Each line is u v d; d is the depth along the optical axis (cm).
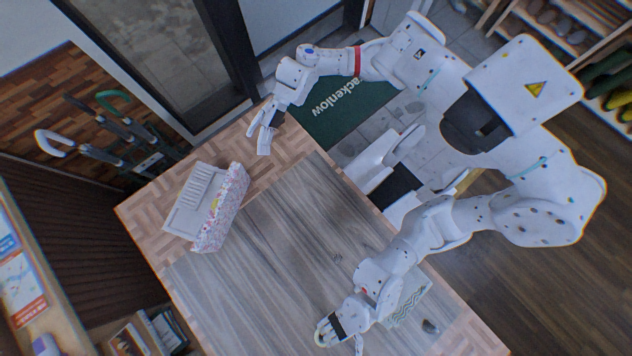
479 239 173.1
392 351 84.2
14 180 99.7
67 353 72.9
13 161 105.0
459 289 163.9
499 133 47.1
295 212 96.6
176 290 88.3
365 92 203.2
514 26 208.5
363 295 64.6
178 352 124.9
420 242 68.2
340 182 100.3
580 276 167.4
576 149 193.3
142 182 146.0
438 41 54.7
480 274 166.7
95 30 101.4
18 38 84.1
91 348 76.3
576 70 188.1
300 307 87.4
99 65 105.6
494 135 47.6
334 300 88.2
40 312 75.5
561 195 45.7
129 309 103.6
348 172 145.0
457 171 76.8
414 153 76.7
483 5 212.8
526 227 51.6
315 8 185.9
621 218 178.9
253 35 166.1
